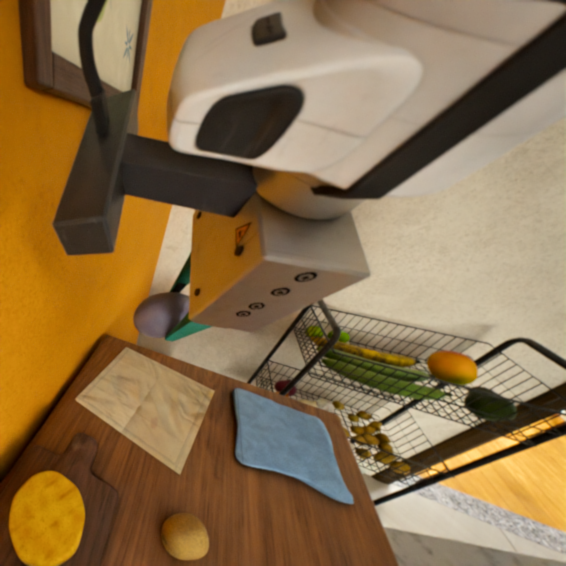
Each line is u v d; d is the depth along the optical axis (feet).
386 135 0.257
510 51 0.192
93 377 1.581
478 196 1.987
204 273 0.570
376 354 2.448
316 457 1.138
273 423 1.274
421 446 3.161
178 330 0.804
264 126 0.293
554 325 2.137
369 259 2.492
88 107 0.828
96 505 0.965
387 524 3.225
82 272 1.240
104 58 0.766
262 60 0.269
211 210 0.481
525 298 2.138
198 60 0.308
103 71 0.783
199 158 0.441
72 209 0.396
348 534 0.944
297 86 0.257
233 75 0.274
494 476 3.738
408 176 0.273
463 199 2.029
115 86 0.878
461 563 1.156
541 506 3.423
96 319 1.738
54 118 0.699
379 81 0.230
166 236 3.359
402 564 1.150
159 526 0.954
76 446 1.157
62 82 0.602
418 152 0.252
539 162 1.787
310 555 0.892
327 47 0.246
